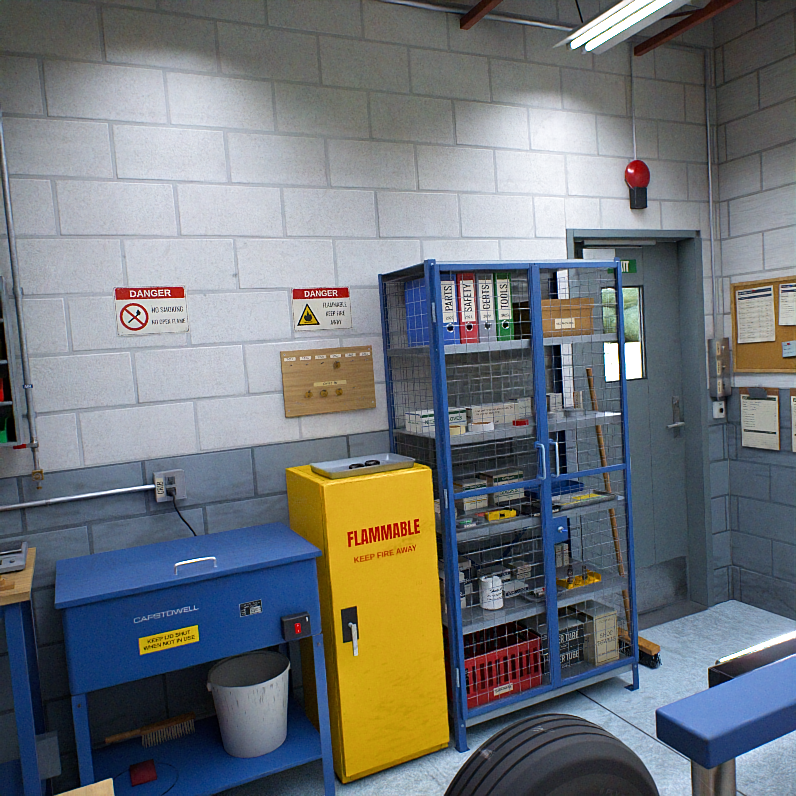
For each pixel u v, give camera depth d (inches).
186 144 101.13
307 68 108.47
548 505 108.35
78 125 94.95
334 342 112.09
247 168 105.06
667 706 25.43
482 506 117.53
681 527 153.56
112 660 80.02
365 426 115.02
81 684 78.69
